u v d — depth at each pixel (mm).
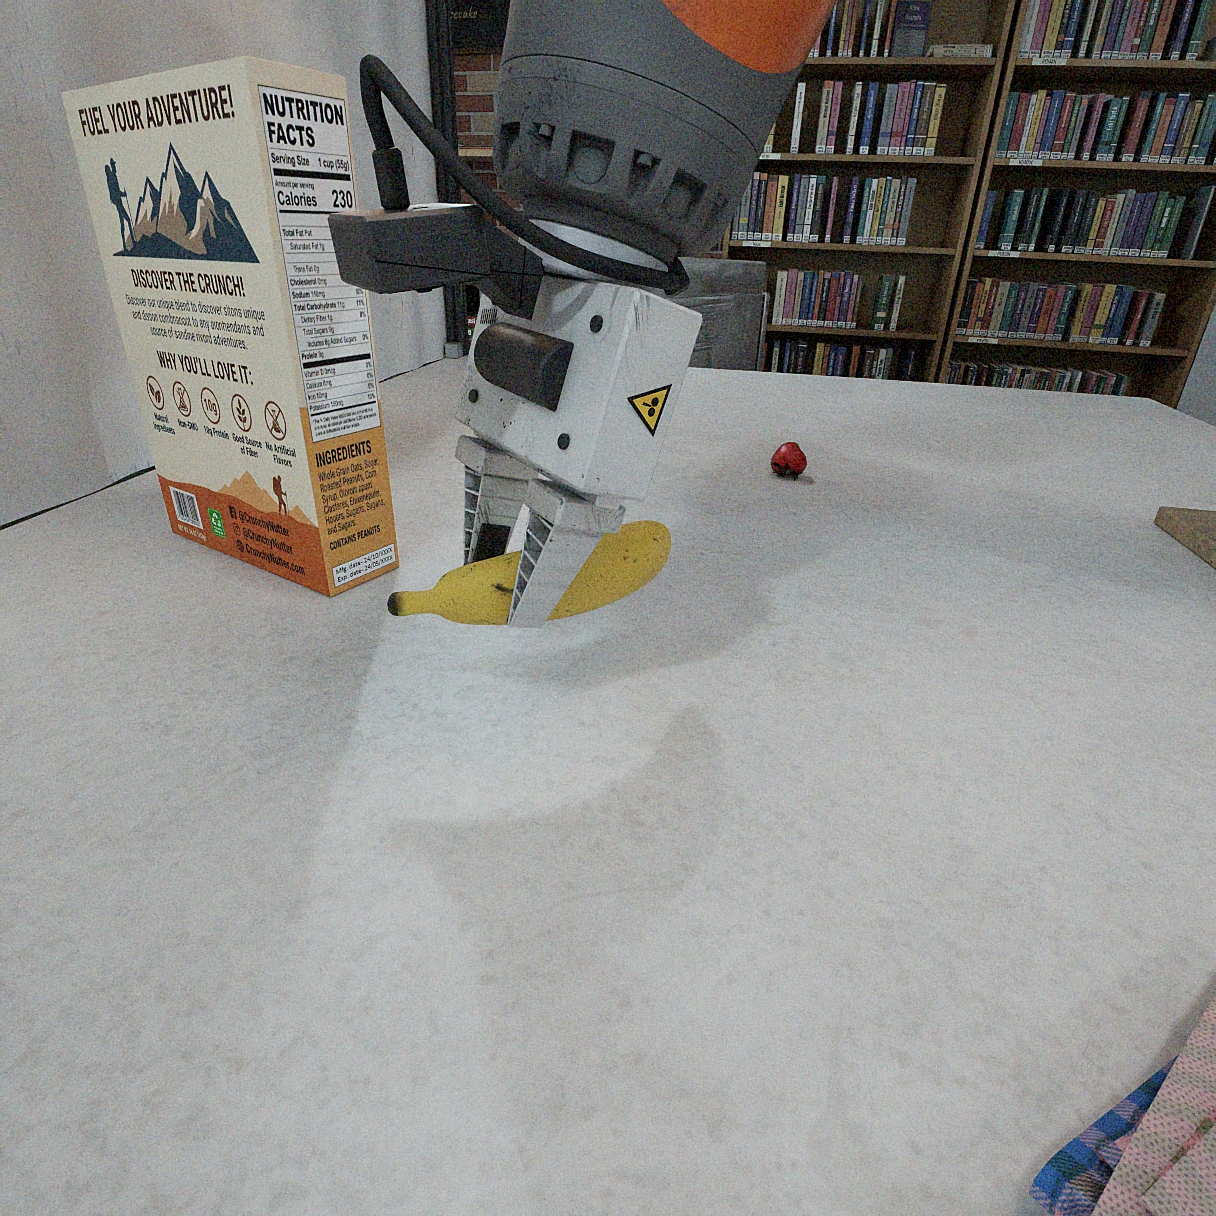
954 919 269
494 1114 205
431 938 256
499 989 240
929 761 351
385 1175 190
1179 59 2345
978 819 316
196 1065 214
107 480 688
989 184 2790
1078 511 691
